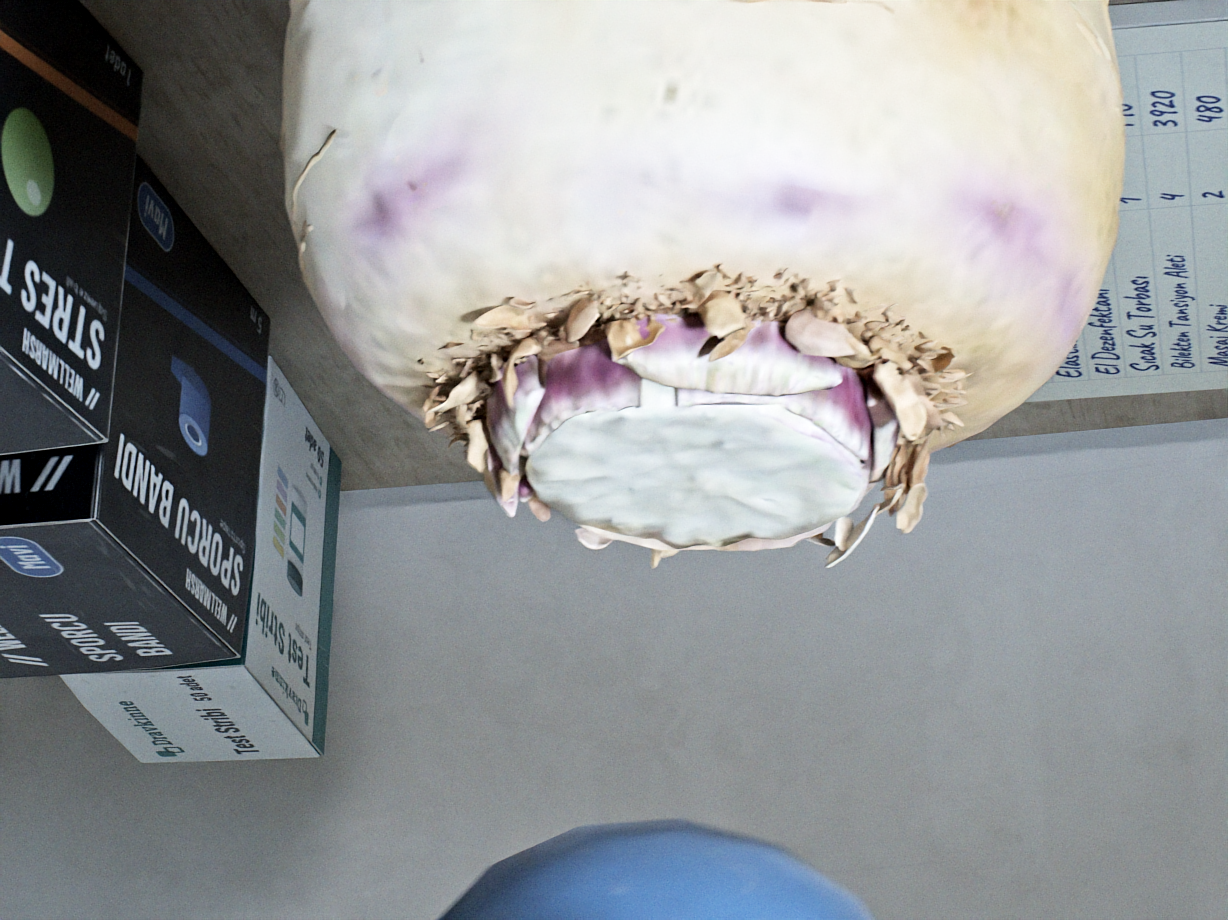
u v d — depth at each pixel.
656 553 0.352
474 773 0.715
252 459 0.632
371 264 0.329
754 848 0.097
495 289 0.322
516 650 0.726
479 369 0.334
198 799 0.729
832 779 0.692
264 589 0.649
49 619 0.598
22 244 0.513
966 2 0.320
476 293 0.323
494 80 0.318
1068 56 0.331
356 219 0.328
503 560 0.738
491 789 0.712
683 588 0.723
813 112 0.313
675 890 0.093
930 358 0.329
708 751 0.703
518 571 0.736
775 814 0.691
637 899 0.093
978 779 0.683
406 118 0.323
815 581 0.715
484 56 0.320
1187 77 0.546
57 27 0.535
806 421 0.324
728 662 0.711
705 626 0.717
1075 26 0.334
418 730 0.723
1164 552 0.696
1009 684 0.691
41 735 0.748
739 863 0.095
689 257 0.315
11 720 0.752
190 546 0.595
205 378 0.612
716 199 0.313
